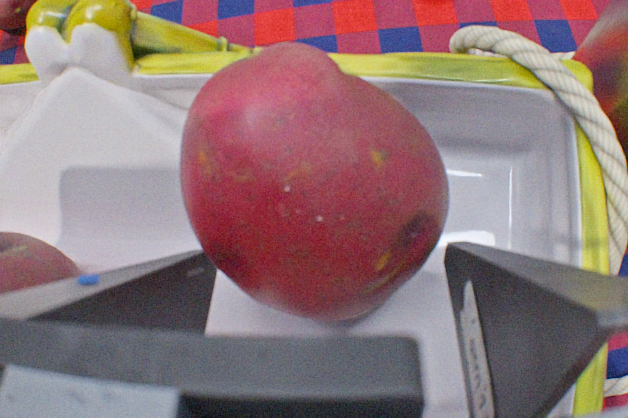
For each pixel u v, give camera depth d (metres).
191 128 0.117
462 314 0.121
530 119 0.154
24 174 0.185
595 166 0.126
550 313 0.063
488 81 0.137
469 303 0.113
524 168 0.174
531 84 0.135
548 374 0.062
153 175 0.176
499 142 0.175
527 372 0.071
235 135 0.108
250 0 0.268
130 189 0.182
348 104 0.113
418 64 0.142
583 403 0.108
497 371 0.089
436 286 0.170
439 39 0.244
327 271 0.115
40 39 0.143
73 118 0.166
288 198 0.108
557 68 0.124
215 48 0.170
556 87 0.125
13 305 0.063
